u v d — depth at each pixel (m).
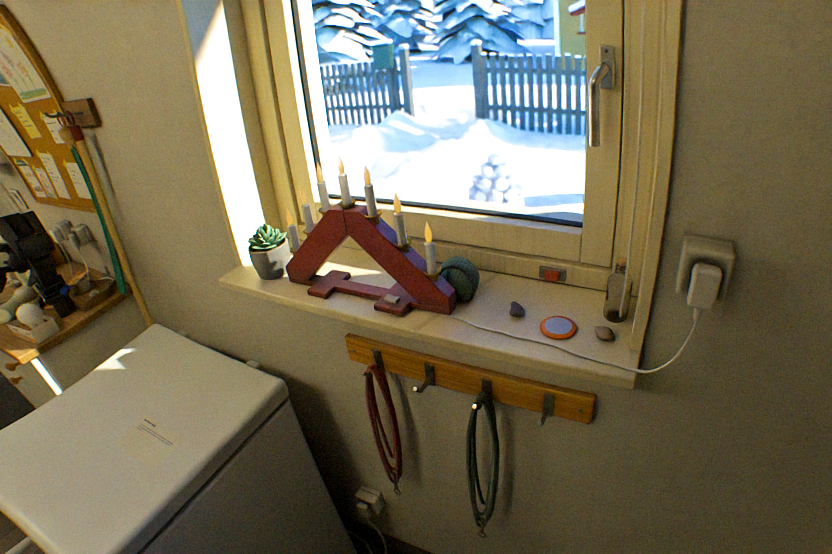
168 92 0.828
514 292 0.792
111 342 1.318
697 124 0.460
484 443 0.909
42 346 1.103
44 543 0.630
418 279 0.733
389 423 1.023
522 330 0.703
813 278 0.471
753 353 0.555
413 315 0.761
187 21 0.701
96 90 0.952
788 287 0.491
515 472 0.915
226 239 0.966
